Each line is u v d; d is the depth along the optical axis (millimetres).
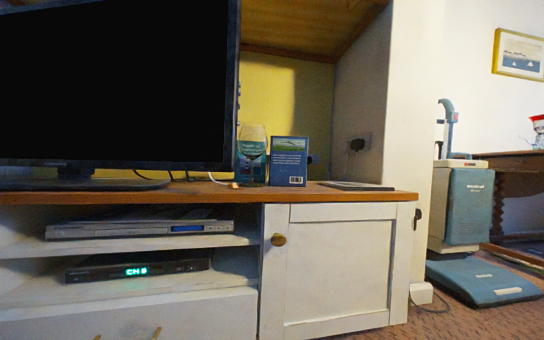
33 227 367
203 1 285
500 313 547
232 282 376
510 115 1107
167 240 362
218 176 789
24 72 344
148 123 307
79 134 329
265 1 574
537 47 1108
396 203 418
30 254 307
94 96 322
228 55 281
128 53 309
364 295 421
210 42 286
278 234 339
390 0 538
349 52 743
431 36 557
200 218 386
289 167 474
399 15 532
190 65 292
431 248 733
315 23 655
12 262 336
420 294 574
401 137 552
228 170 286
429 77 562
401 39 537
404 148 556
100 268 359
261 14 623
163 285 356
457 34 1002
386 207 413
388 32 541
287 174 475
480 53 1040
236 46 280
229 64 281
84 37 321
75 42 324
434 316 529
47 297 317
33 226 367
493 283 611
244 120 799
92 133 325
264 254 362
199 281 372
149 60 303
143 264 377
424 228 585
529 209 1177
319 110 865
